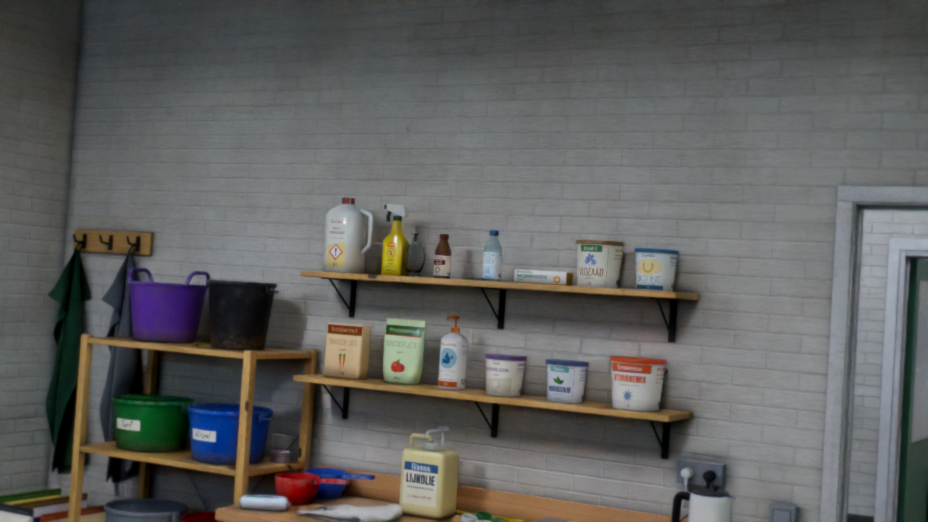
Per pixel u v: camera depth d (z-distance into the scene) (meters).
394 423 4.789
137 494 5.388
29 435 5.543
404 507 4.486
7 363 5.419
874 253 6.993
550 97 4.551
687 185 4.282
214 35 5.329
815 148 4.081
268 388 5.085
